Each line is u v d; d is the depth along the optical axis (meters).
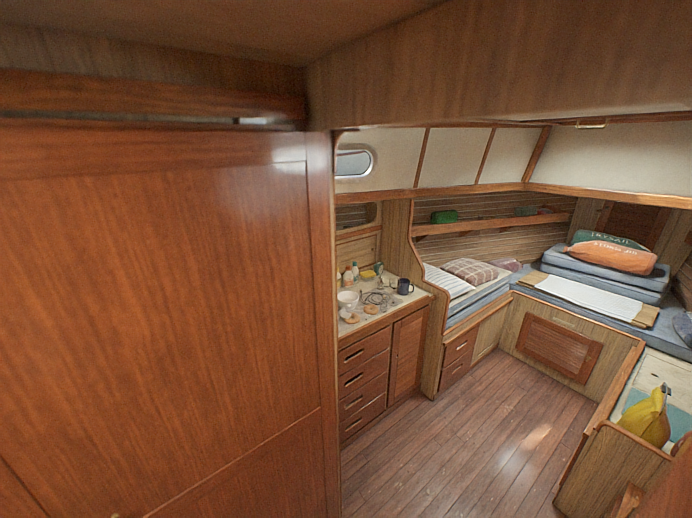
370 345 1.485
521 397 2.005
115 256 0.465
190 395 0.630
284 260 0.664
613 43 0.244
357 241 1.910
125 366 0.529
